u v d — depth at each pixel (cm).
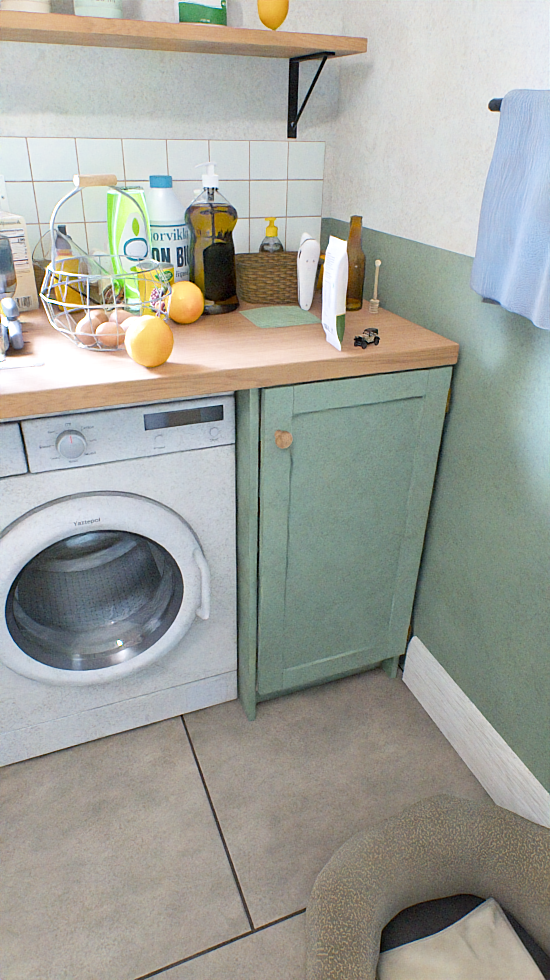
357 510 133.2
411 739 151.4
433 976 102.2
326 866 107.6
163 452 118.3
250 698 150.9
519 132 92.9
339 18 145.1
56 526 112.7
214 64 140.3
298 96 149.7
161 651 135.5
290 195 159.0
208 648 146.8
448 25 114.0
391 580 147.5
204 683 152.1
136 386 101.3
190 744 149.2
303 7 141.4
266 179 155.3
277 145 152.3
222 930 114.6
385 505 135.5
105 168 141.2
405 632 157.3
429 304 133.0
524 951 105.5
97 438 112.1
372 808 135.8
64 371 103.3
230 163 150.3
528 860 107.7
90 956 110.6
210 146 147.0
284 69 145.9
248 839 129.3
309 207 162.2
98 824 131.4
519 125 92.7
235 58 141.2
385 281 147.1
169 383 103.1
